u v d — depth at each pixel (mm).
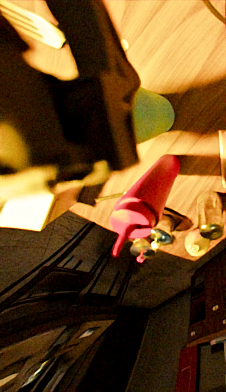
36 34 150
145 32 168
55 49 157
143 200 124
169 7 159
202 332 1024
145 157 260
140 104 110
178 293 2198
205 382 1047
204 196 308
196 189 316
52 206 183
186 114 238
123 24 158
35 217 182
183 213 344
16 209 170
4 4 138
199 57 199
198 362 1174
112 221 111
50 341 652
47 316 632
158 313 2254
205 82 219
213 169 299
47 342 647
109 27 59
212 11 146
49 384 821
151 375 1545
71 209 282
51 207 183
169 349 1539
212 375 1031
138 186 141
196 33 182
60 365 823
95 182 263
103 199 279
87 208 289
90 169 51
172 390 1243
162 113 157
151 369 1594
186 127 248
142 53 181
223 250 1649
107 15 54
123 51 78
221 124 257
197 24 176
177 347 1464
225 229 401
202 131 257
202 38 187
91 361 861
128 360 1864
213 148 277
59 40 151
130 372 1824
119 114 52
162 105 162
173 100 223
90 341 826
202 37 186
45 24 146
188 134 255
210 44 193
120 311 2158
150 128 131
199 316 1334
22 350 609
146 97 120
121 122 53
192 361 1161
